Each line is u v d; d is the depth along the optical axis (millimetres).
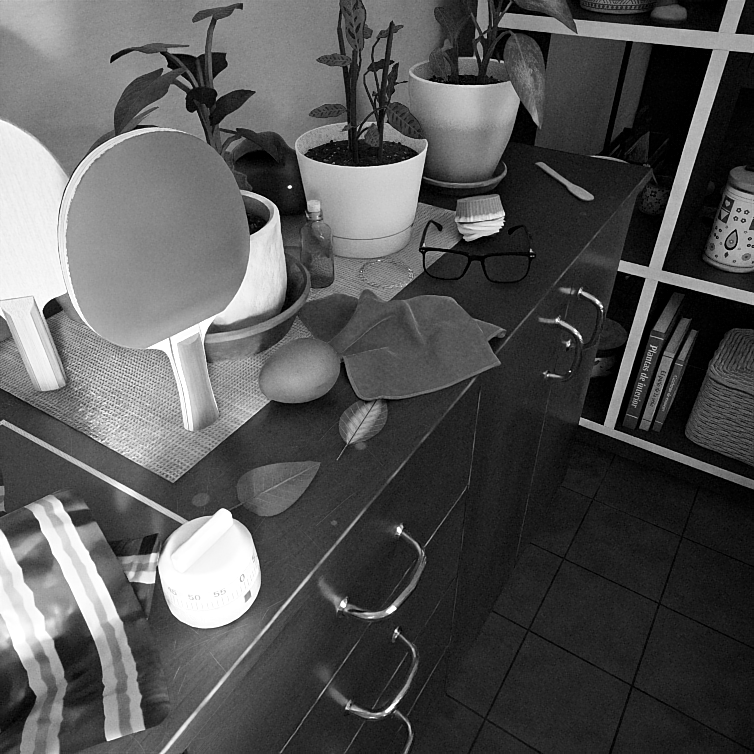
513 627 1316
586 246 879
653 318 1540
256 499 532
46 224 556
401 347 694
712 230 1350
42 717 364
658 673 1245
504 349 709
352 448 578
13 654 403
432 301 728
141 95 542
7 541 423
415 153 850
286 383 590
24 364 674
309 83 1129
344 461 566
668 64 3075
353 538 522
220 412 615
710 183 2953
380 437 589
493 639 1296
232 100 612
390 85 753
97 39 786
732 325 1969
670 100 3145
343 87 1213
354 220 809
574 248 873
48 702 381
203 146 482
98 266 460
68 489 467
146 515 516
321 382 598
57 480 546
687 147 1210
